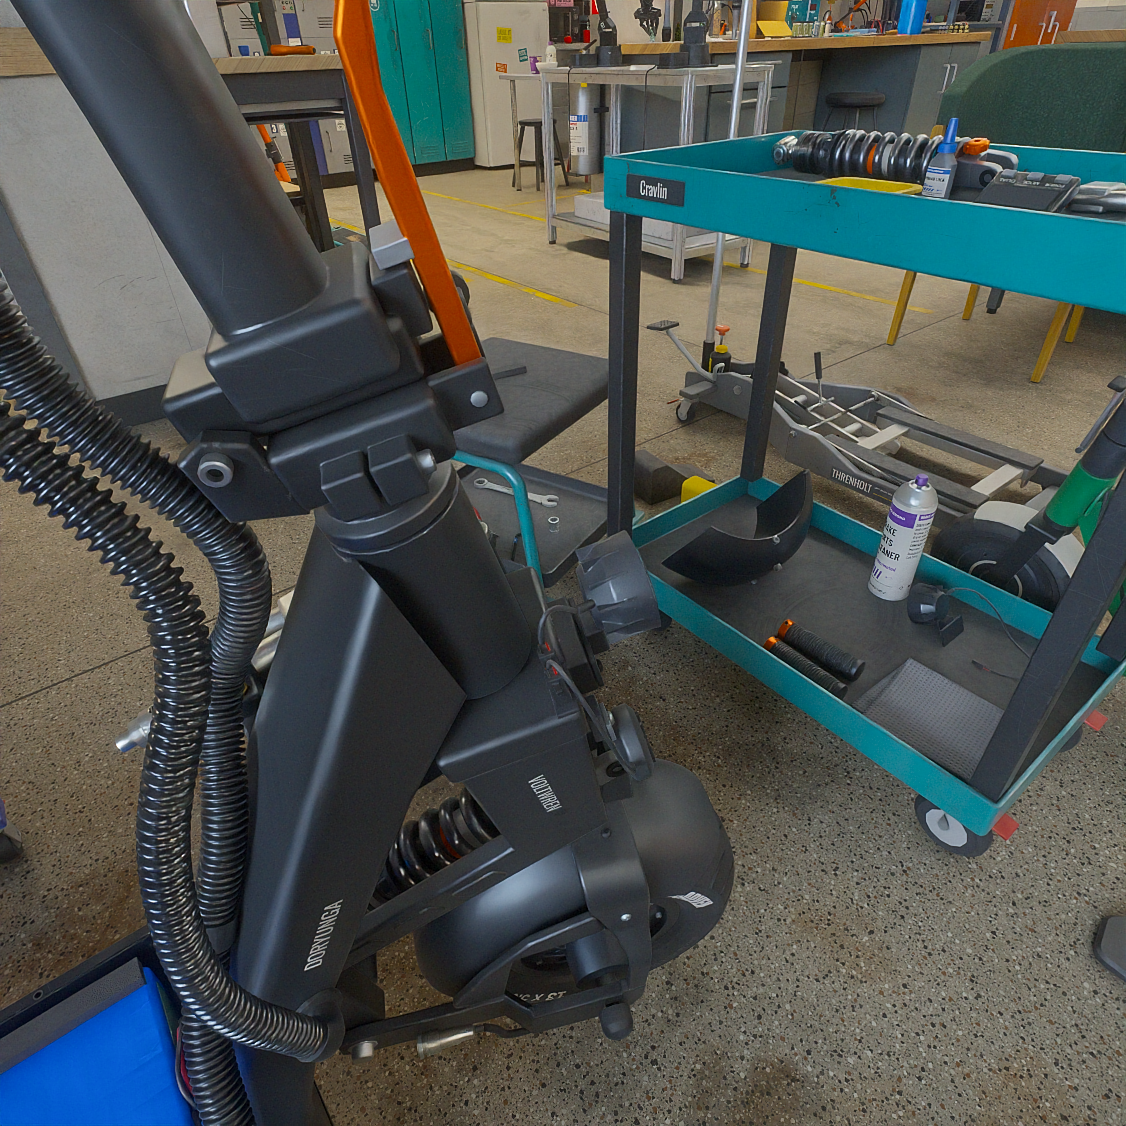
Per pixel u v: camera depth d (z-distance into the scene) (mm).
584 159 3928
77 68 207
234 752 400
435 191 5513
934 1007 810
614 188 901
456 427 319
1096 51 2065
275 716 397
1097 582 632
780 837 987
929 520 1089
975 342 2538
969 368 2343
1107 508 603
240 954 417
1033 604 1085
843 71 4587
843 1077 758
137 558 245
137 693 1241
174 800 278
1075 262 549
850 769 1075
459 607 377
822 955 859
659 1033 796
